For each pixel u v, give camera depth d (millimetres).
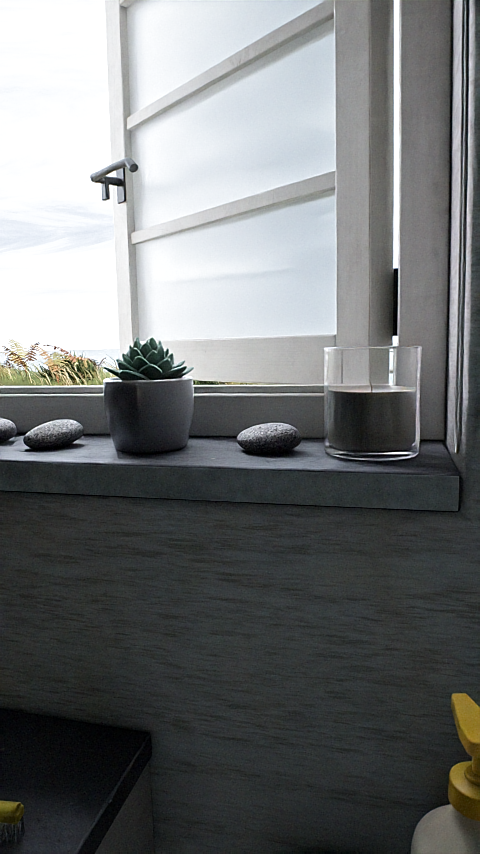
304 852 507
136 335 934
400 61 514
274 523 471
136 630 517
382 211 580
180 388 518
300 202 651
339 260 602
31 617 543
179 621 505
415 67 511
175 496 473
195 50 759
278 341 682
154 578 505
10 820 399
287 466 454
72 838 407
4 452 544
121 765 481
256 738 502
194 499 470
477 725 337
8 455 528
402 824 480
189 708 515
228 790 517
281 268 684
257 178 698
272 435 496
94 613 525
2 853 394
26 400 655
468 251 415
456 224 475
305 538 466
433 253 529
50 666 546
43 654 546
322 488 442
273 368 694
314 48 612
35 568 534
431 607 449
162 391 508
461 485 439
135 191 902
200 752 518
